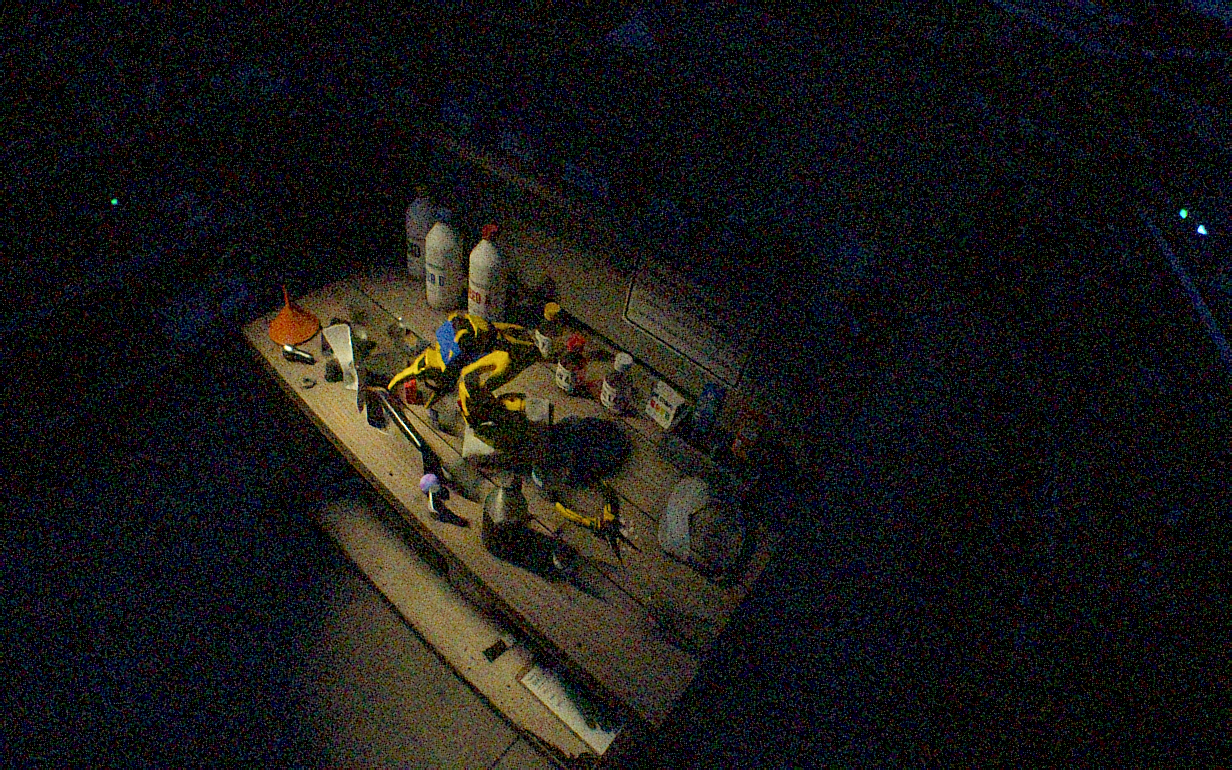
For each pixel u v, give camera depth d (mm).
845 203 831
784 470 1182
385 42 1473
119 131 1450
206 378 2115
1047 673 1489
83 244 1687
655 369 1260
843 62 724
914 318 849
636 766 1485
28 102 2607
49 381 1589
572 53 985
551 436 1130
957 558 2212
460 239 1237
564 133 1002
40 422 1612
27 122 2631
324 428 1074
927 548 2223
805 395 1051
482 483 1023
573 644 851
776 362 1057
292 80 2230
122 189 1716
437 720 1469
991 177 675
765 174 890
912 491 2438
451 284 1284
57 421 1637
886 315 803
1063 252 3543
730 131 888
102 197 2464
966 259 4075
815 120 794
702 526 1048
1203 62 2396
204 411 2001
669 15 840
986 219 4255
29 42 2337
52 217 2686
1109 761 1520
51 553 1450
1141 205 3281
